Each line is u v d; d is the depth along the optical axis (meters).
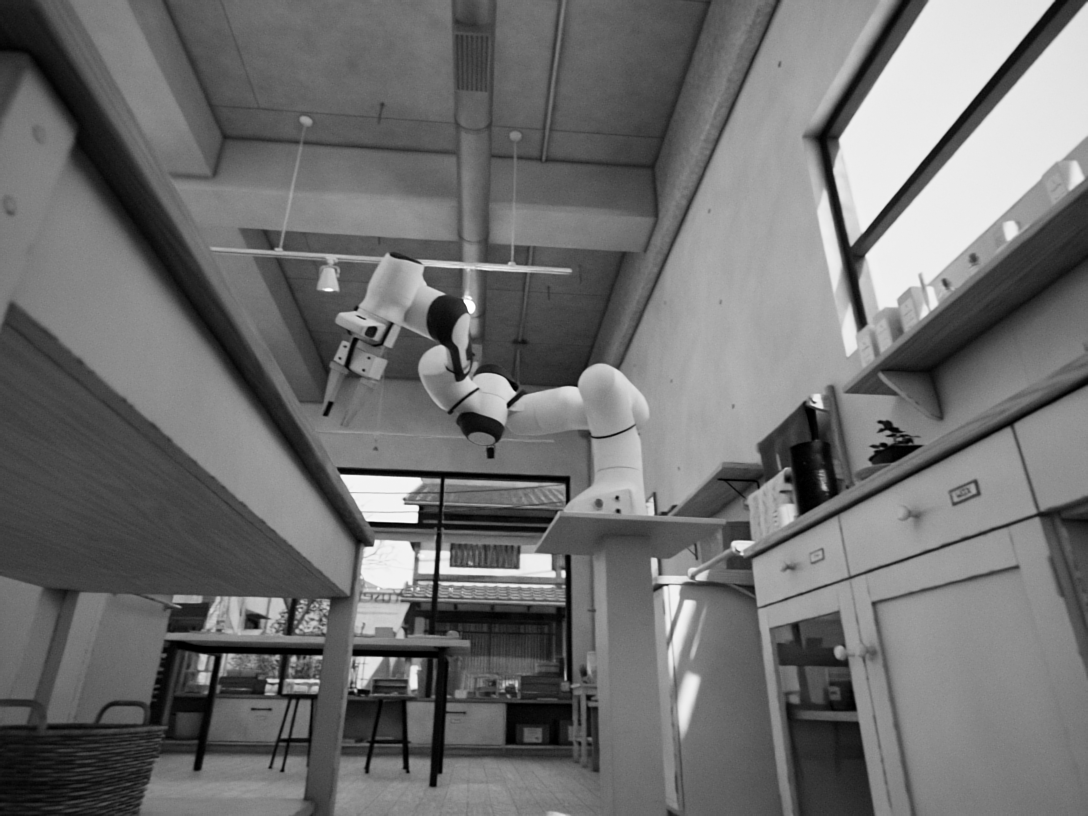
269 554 1.053
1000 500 0.943
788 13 2.726
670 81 3.891
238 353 0.715
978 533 0.983
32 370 0.473
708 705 2.265
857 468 2.075
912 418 1.820
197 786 3.265
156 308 0.560
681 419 3.953
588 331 6.488
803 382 2.454
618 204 4.350
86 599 1.910
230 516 0.839
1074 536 0.857
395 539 6.810
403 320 1.312
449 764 4.687
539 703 6.232
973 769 0.979
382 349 1.273
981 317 1.504
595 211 4.312
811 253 2.438
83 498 0.775
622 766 1.210
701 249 3.719
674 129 4.029
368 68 3.844
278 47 3.731
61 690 1.811
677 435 4.020
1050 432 0.865
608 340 5.920
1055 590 0.846
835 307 2.252
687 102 3.778
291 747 5.506
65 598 1.429
